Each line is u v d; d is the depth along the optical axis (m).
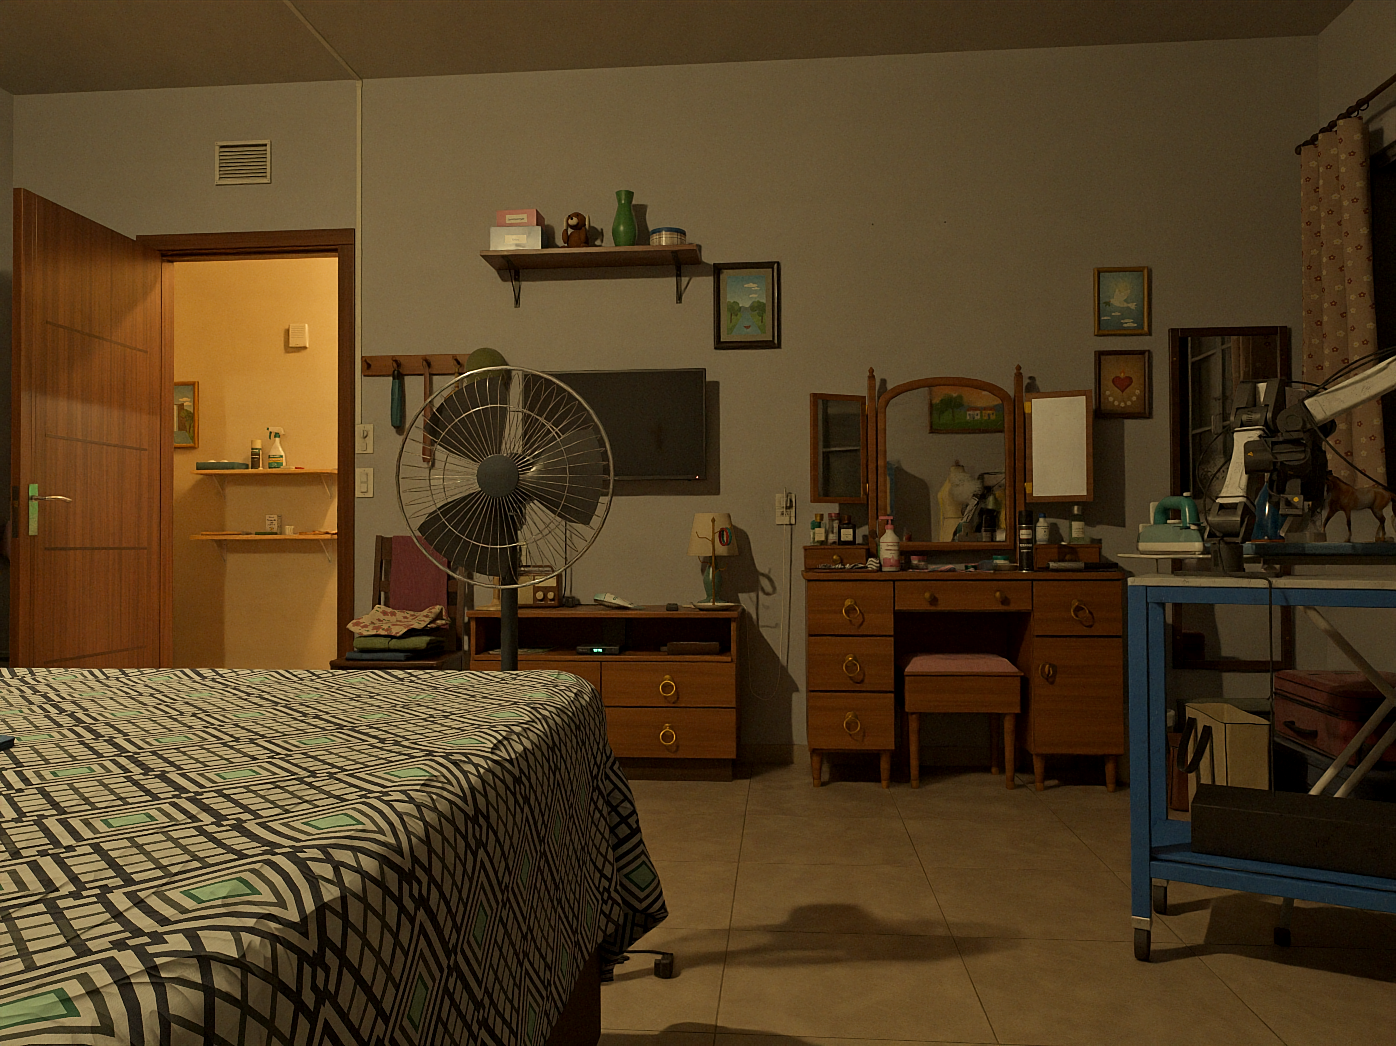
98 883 0.653
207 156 4.333
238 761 1.020
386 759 1.014
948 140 4.059
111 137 4.373
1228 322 3.952
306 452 5.832
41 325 3.624
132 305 4.133
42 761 1.024
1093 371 3.993
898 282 4.066
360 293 4.252
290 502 5.835
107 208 4.369
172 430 4.472
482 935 0.947
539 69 4.197
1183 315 3.967
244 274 5.884
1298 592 2.000
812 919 2.377
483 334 4.213
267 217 4.305
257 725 1.224
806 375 4.092
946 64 4.065
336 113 4.286
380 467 4.242
